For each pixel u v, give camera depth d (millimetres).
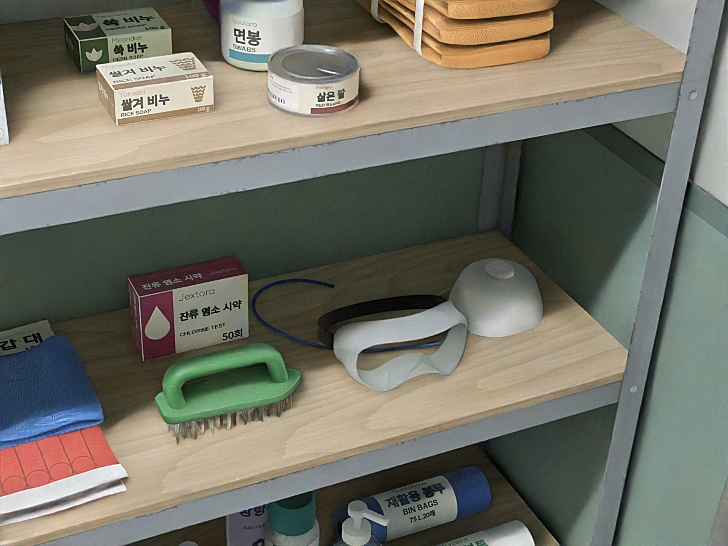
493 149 1642
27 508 1207
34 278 1448
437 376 1424
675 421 1462
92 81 1158
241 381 1342
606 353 1477
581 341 1496
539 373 1438
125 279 1504
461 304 1506
